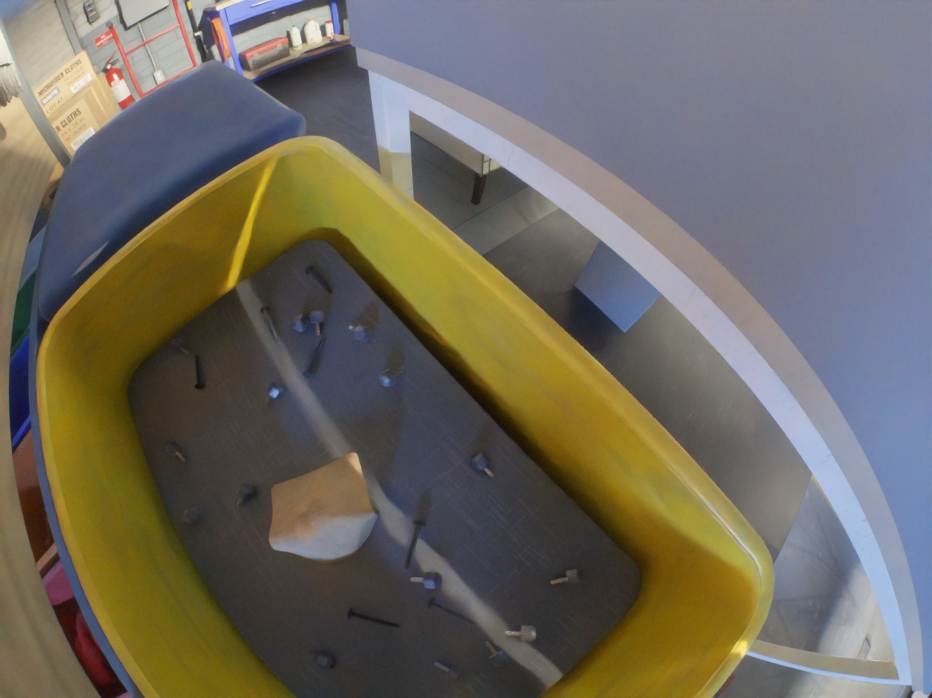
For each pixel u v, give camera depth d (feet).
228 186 1.329
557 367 1.018
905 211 0.188
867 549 0.407
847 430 0.445
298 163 1.511
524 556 1.149
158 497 1.200
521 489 1.272
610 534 1.472
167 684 0.441
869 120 0.177
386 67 1.056
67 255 1.076
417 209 1.203
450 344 1.608
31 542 0.920
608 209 0.788
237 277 1.732
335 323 1.563
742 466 2.494
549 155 0.820
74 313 0.987
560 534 1.190
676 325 3.169
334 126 5.812
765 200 0.430
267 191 1.516
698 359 3.002
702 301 0.732
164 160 1.430
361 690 0.840
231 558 1.045
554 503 1.248
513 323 1.069
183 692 0.464
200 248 1.426
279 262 1.715
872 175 0.221
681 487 0.830
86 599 0.486
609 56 0.492
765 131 0.355
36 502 1.160
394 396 1.423
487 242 4.485
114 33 2.014
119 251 1.094
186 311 1.583
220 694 0.584
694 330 3.157
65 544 0.561
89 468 0.846
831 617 1.880
